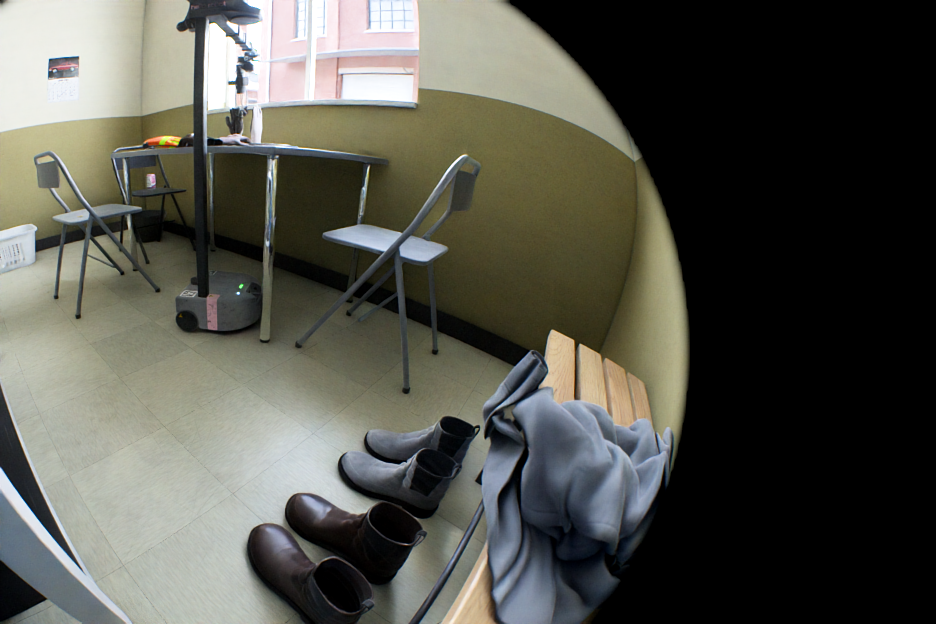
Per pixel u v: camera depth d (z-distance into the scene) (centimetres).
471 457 87.2
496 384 117.3
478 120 101.0
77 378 114.1
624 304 75.2
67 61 191.7
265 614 54.2
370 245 103.5
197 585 58.9
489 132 100.2
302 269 202.3
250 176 203.9
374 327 152.7
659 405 31.5
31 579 25.9
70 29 173.2
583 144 70.8
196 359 126.9
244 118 187.5
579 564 16.7
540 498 21.7
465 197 85.2
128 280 194.1
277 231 206.0
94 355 126.8
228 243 243.2
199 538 68.2
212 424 98.8
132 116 259.3
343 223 170.4
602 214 77.5
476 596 19.7
